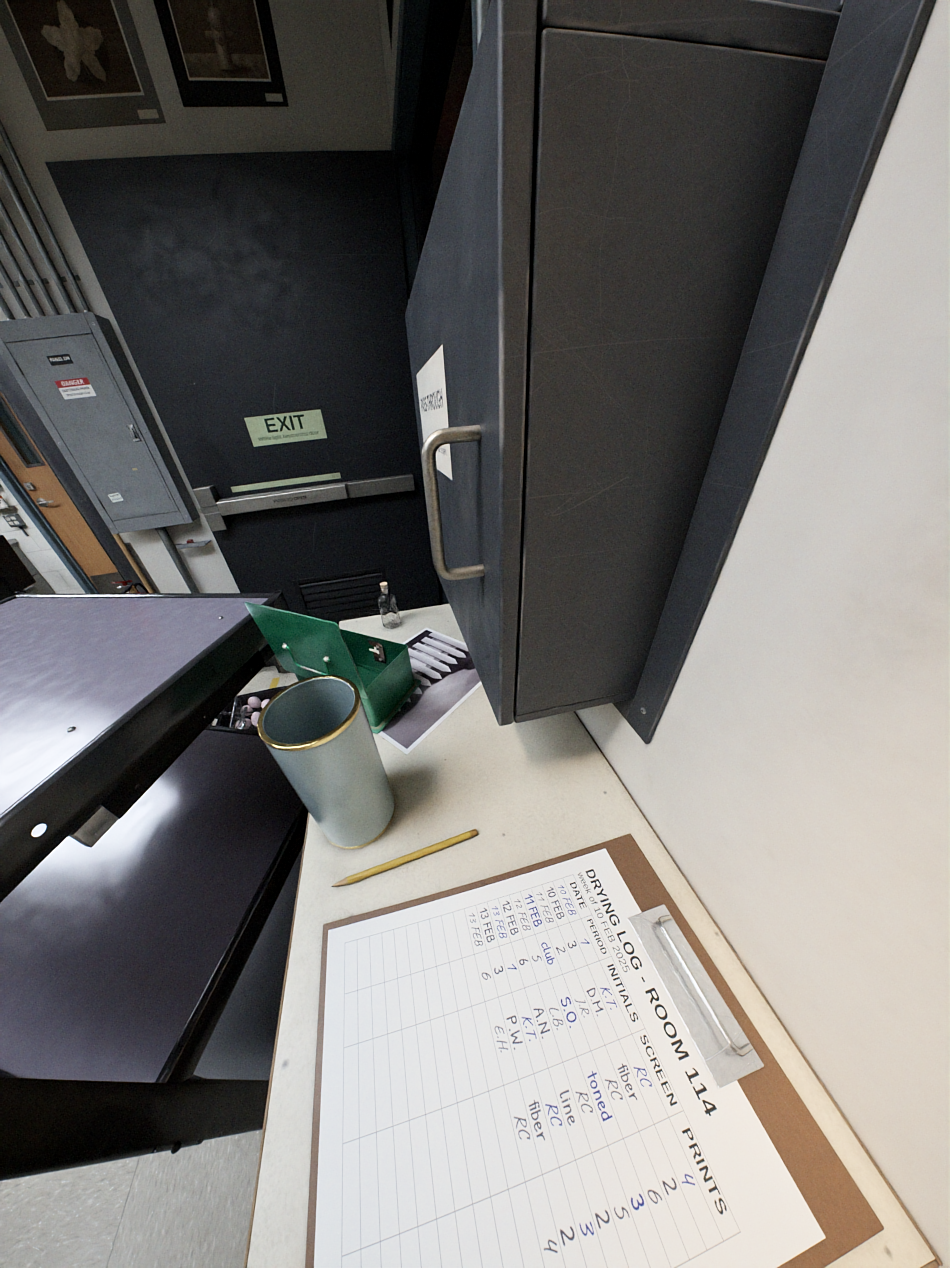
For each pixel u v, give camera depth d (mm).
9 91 871
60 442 1276
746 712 225
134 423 1294
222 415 1333
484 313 172
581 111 122
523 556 230
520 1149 192
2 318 1116
